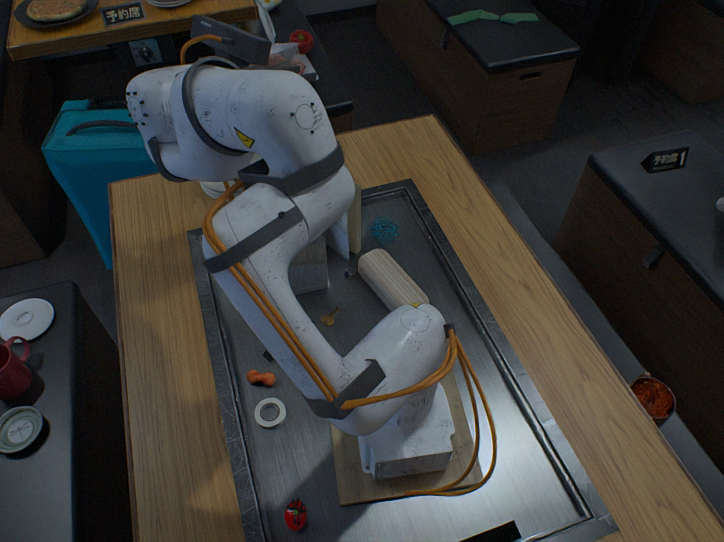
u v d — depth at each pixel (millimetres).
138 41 1583
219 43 674
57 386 1127
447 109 2342
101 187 1536
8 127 1847
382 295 926
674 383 1510
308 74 797
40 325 1202
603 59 2721
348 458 765
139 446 770
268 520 721
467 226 1039
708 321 1338
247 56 652
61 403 1103
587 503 716
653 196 1481
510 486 748
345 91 1802
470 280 953
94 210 1606
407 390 494
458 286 947
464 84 2134
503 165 2208
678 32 2428
